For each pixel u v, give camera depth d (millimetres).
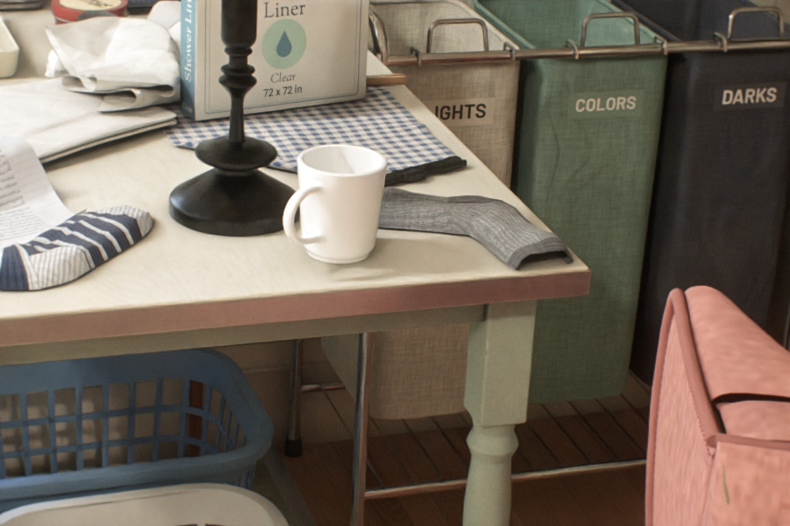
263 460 3249
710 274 2996
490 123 2772
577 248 2905
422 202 1900
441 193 1980
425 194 1930
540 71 2785
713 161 2920
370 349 2818
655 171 2971
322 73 2199
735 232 2981
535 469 3007
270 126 2141
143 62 2189
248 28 1818
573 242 2898
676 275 2979
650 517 1492
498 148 2795
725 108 2886
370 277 1772
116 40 2246
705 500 1222
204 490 2636
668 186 2942
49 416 3021
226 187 1862
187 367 3064
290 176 2002
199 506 2641
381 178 1777
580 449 3069
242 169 1846
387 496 2929
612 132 2843
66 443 3167
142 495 2611
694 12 3167
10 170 1878
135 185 1955
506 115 2781
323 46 2188
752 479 1182
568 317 2946
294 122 2158
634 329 3091
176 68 2163
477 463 1931
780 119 2925
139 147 2059
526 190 2868
